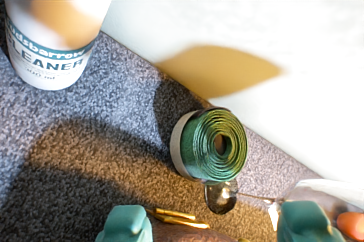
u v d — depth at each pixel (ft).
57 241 0.705
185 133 0.857
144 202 0.859
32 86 0.716
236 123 0.928
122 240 0.304
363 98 0.712
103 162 0.799
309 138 1.085
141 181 0.862
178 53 0.833
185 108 0.998
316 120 0.921
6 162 0.663
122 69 0.872
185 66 0.894
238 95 0.954
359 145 0.983
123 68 0.874
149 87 0.921
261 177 1.193
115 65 0.859
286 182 1.291
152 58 0.924
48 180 0.711
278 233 0.323
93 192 0.772
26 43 0.461
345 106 0.778
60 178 0.728
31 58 0.514
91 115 0.796
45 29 0.397
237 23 0.618
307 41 0.593
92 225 0.760
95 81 0.816
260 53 0.690
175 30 0.728
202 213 0.984
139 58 0.913
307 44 0.601
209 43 0.728
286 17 0.551
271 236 1.183
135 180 0.850
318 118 0.903
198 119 0.846
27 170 0.686
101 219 0.776
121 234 0.311
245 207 1.113
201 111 0.864
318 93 0.765
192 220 0.711
